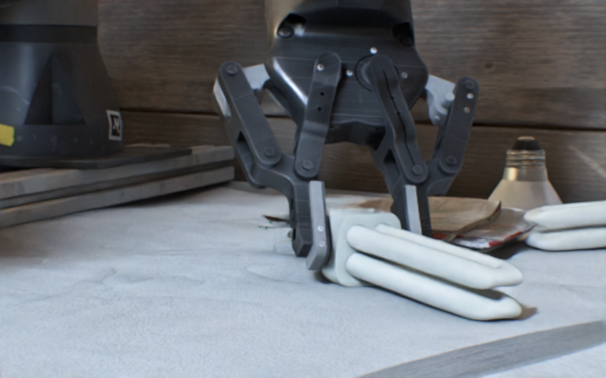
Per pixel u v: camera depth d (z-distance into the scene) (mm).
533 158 953
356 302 638
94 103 1073
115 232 895
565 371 523
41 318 610
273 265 751
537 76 1159
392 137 710
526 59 1164
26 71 1055
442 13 1213
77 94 1064
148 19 1434
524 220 850
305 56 726
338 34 735
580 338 568
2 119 1048
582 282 713
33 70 1055
